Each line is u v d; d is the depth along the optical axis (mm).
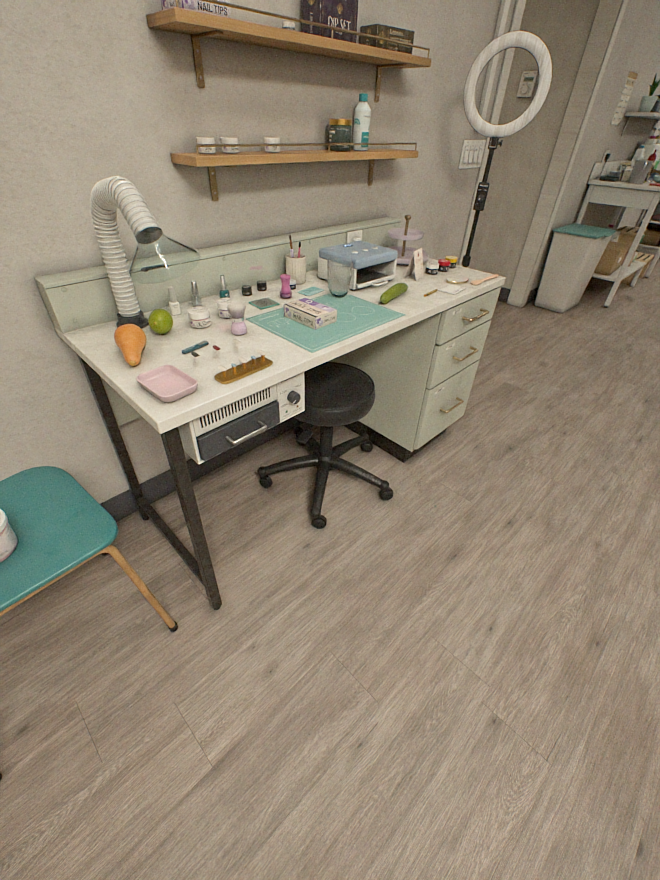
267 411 962
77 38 862
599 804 915
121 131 987
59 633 1182
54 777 926
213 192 1202
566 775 955
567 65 2614
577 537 1514
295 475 1735
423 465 1809
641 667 1152
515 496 1673
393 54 1271
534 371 2539
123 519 1521
